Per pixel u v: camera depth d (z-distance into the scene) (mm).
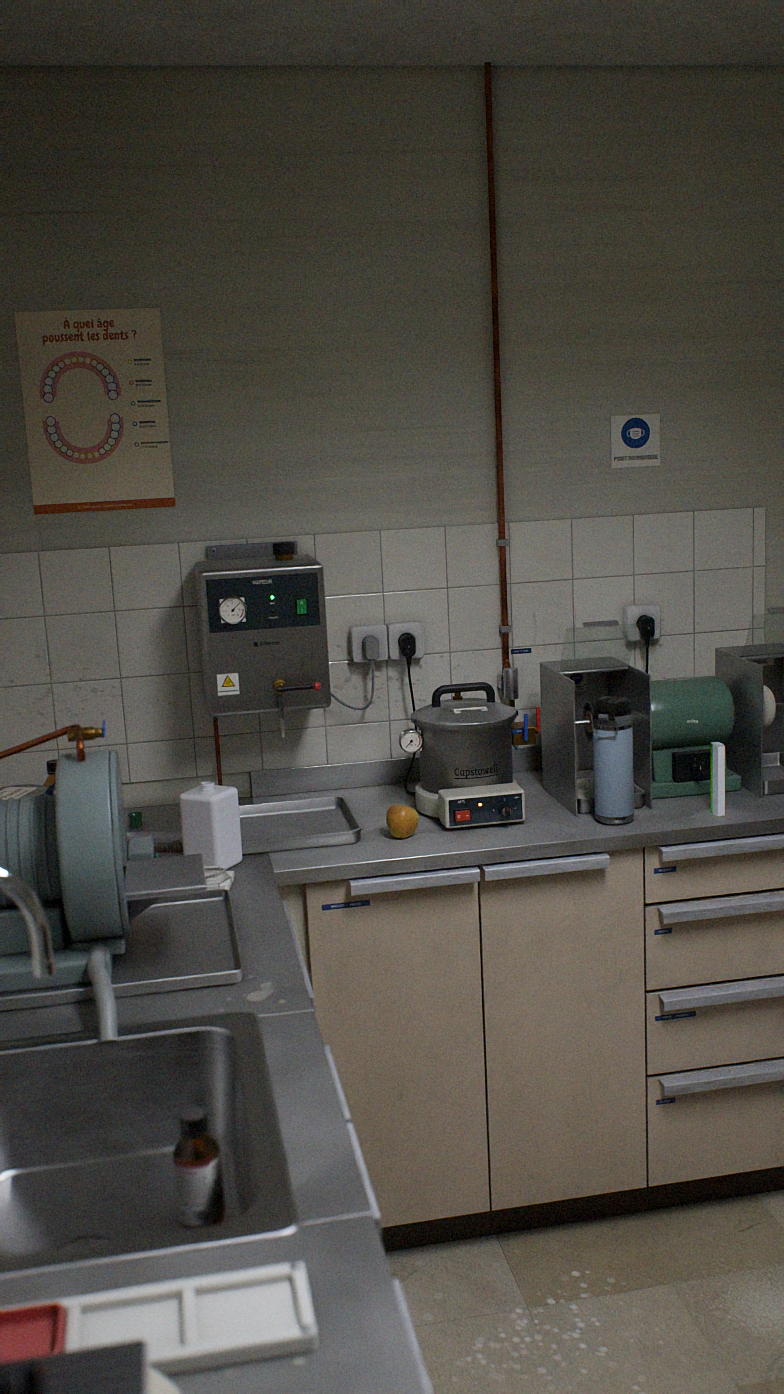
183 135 2763
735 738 2949
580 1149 2780
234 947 2145
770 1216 2878
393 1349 1202
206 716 2993
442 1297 2663
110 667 2933
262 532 2946
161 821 2886
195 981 2000
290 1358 1197
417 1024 2658
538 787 3011
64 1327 1229
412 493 2991
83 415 2828
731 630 3190
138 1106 1864
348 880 2570
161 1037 1858
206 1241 1369
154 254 2796
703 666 3194
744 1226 2847
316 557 2972
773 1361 2440
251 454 2910
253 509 2933
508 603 3075
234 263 2829
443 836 2687
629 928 2705
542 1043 2717
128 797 3001
